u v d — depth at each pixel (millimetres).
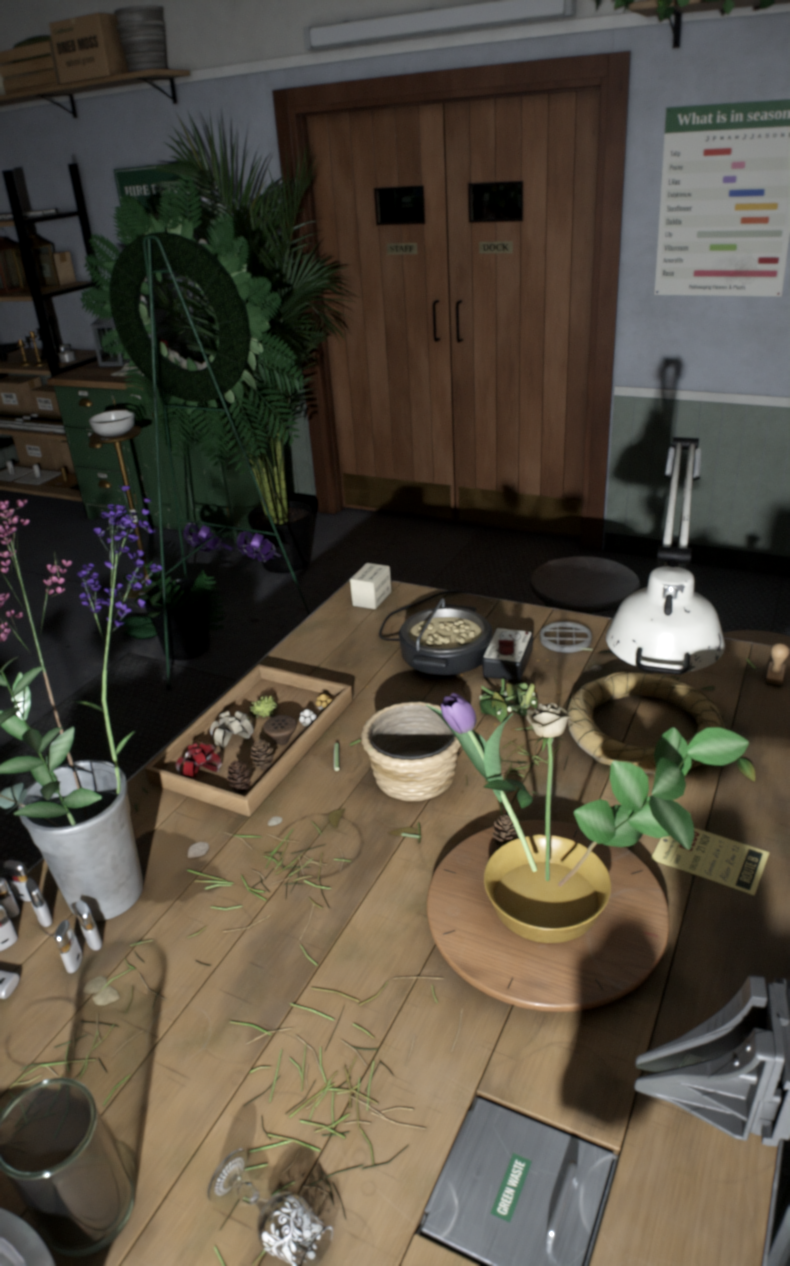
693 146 3212
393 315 4203
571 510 4271
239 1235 854
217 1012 1090
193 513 4609
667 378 3680
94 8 4043
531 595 3865
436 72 3486
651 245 3453
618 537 4139
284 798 1443
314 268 3607
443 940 1122
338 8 3549
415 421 4433
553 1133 926
